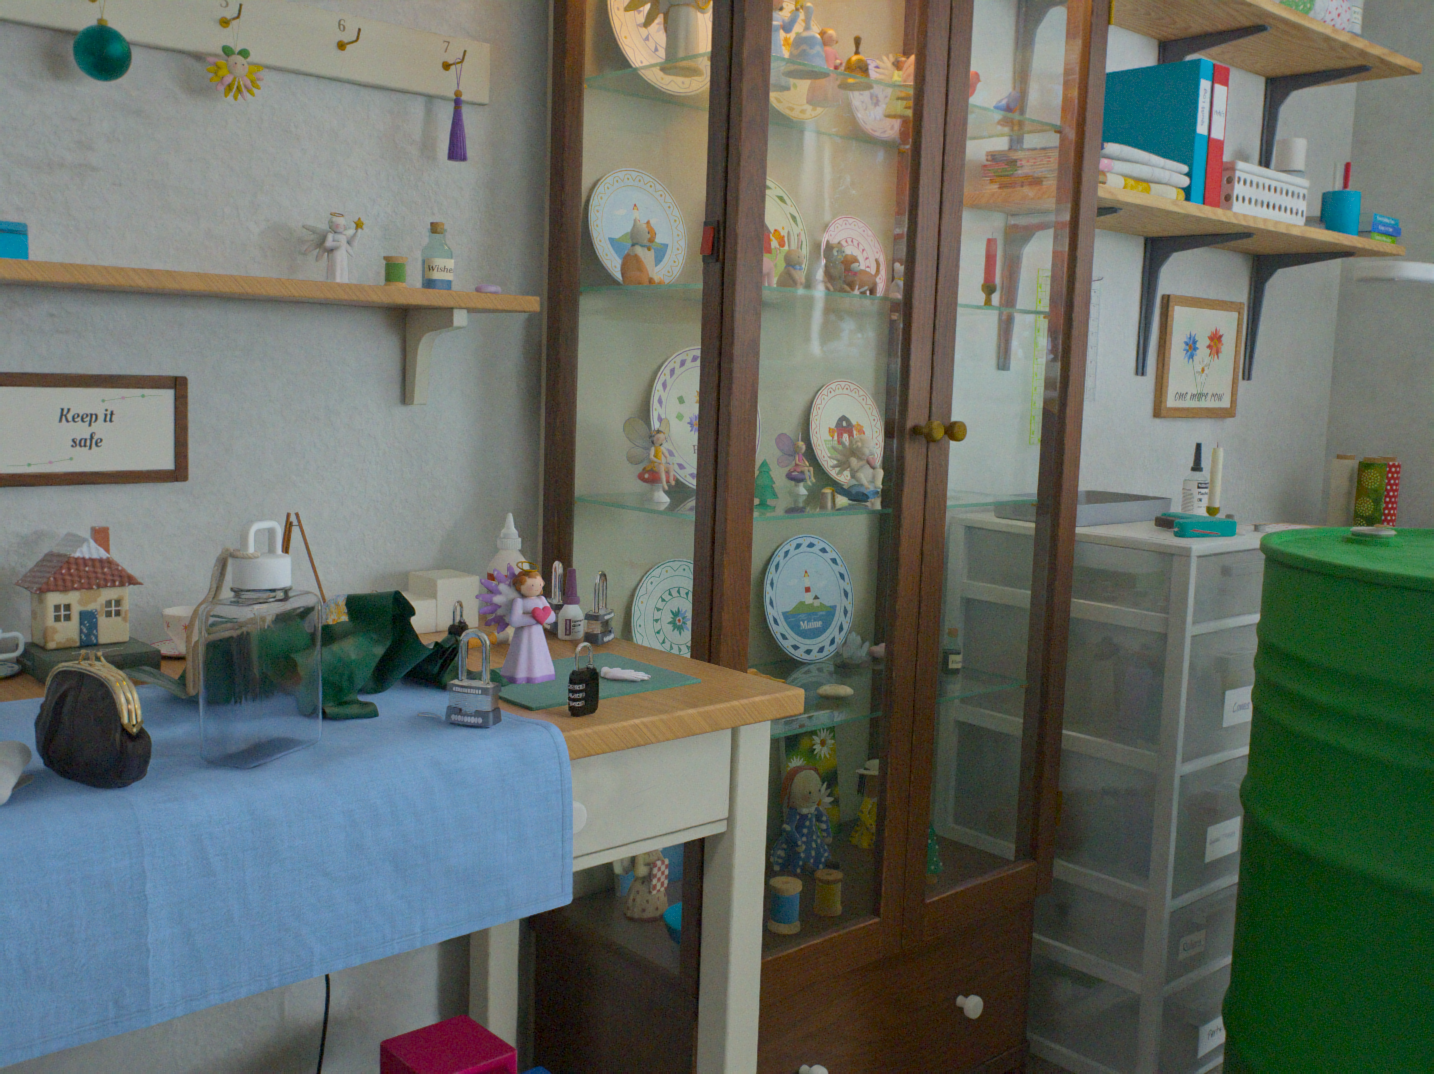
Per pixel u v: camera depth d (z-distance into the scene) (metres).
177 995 0.929
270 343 1.500
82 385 1.357
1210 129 2.315
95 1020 0.894
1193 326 2.753
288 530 1.449
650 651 1.492
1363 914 1.406
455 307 1.504
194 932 0.933
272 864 0.969
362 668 1.186
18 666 1.289
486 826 1.086
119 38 1.301
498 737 1.117
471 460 1.686
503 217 1.678
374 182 1.561
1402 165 3.076
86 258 1.365
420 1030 1.528
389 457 1.611
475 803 1.079
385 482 1.611
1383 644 1.378
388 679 1.245
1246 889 1.600
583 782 1.210
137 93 1.380
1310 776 1.465
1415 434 3.084
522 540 1.749
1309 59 2.684
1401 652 1.363
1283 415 3.079
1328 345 3.189
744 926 1.359
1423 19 3.028
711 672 1.400
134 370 1.407
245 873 0.956
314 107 1.504
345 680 1.179
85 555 1.290
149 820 0.919
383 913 1.030
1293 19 2.403
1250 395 2.969
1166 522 2.126
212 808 0.947
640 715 1.219
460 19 1.610
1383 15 3.090
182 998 0.931
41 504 1.362
